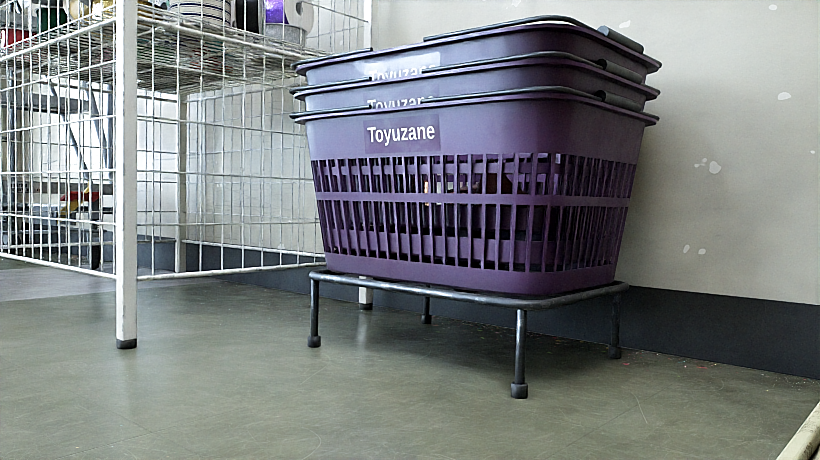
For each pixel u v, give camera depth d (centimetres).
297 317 121.9
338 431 62.6
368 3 129.1
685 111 95.5
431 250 83.6
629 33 100.7
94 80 155.4
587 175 79.2
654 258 99.0
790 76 86.7
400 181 86.8
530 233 74.9
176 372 82.1
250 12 111.1
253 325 113.4
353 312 128.7
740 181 90.9
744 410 71.9
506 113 73.6
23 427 61.7
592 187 80.9
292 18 133.5
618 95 81.8
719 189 92.8
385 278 90.0
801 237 86.3
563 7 107.8
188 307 130.2
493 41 74.2
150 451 56.7
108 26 105.8
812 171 85.3
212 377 80.2
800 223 86.3
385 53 84.0
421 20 127.6
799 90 86.0
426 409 69.8
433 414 68.2
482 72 75.0
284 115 155.7
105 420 64.2
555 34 71.4
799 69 86.0
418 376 82.8
